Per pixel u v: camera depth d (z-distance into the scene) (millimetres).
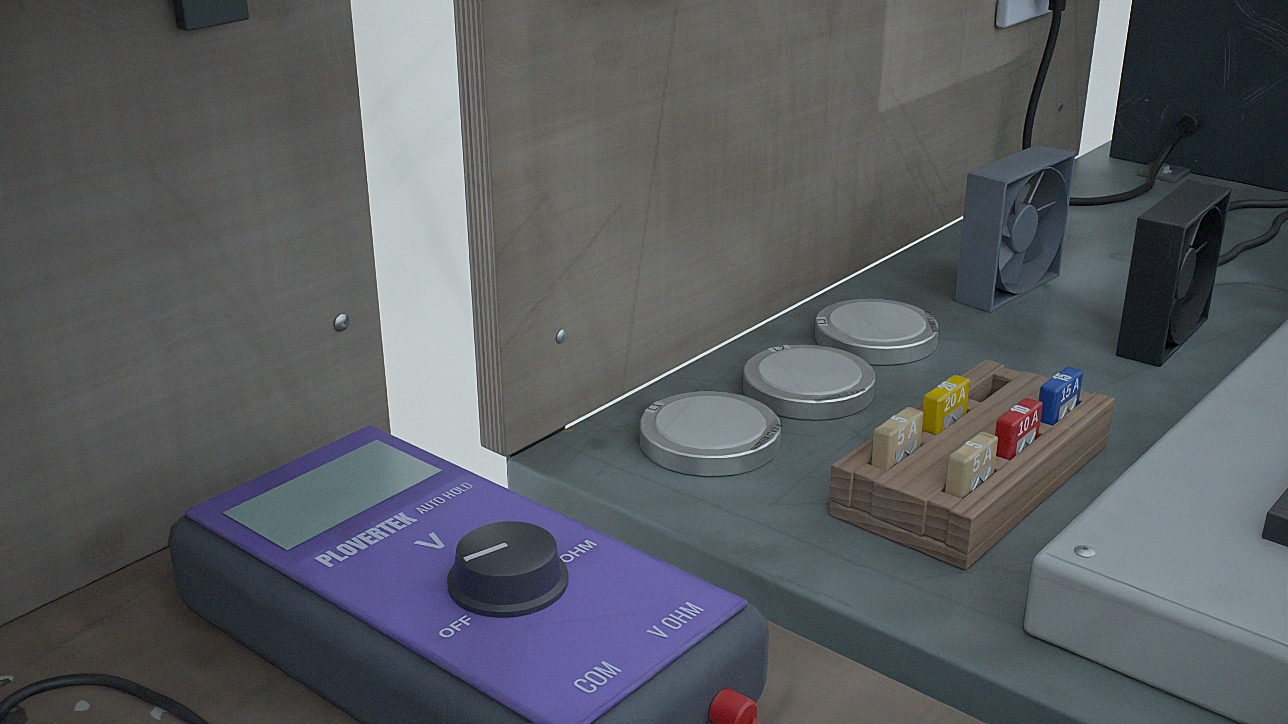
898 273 870
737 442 648
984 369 686
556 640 388
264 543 433
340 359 538
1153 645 498
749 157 745
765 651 409
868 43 805
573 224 650
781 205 782
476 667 377
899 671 541
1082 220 957
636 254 693
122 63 434
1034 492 609
